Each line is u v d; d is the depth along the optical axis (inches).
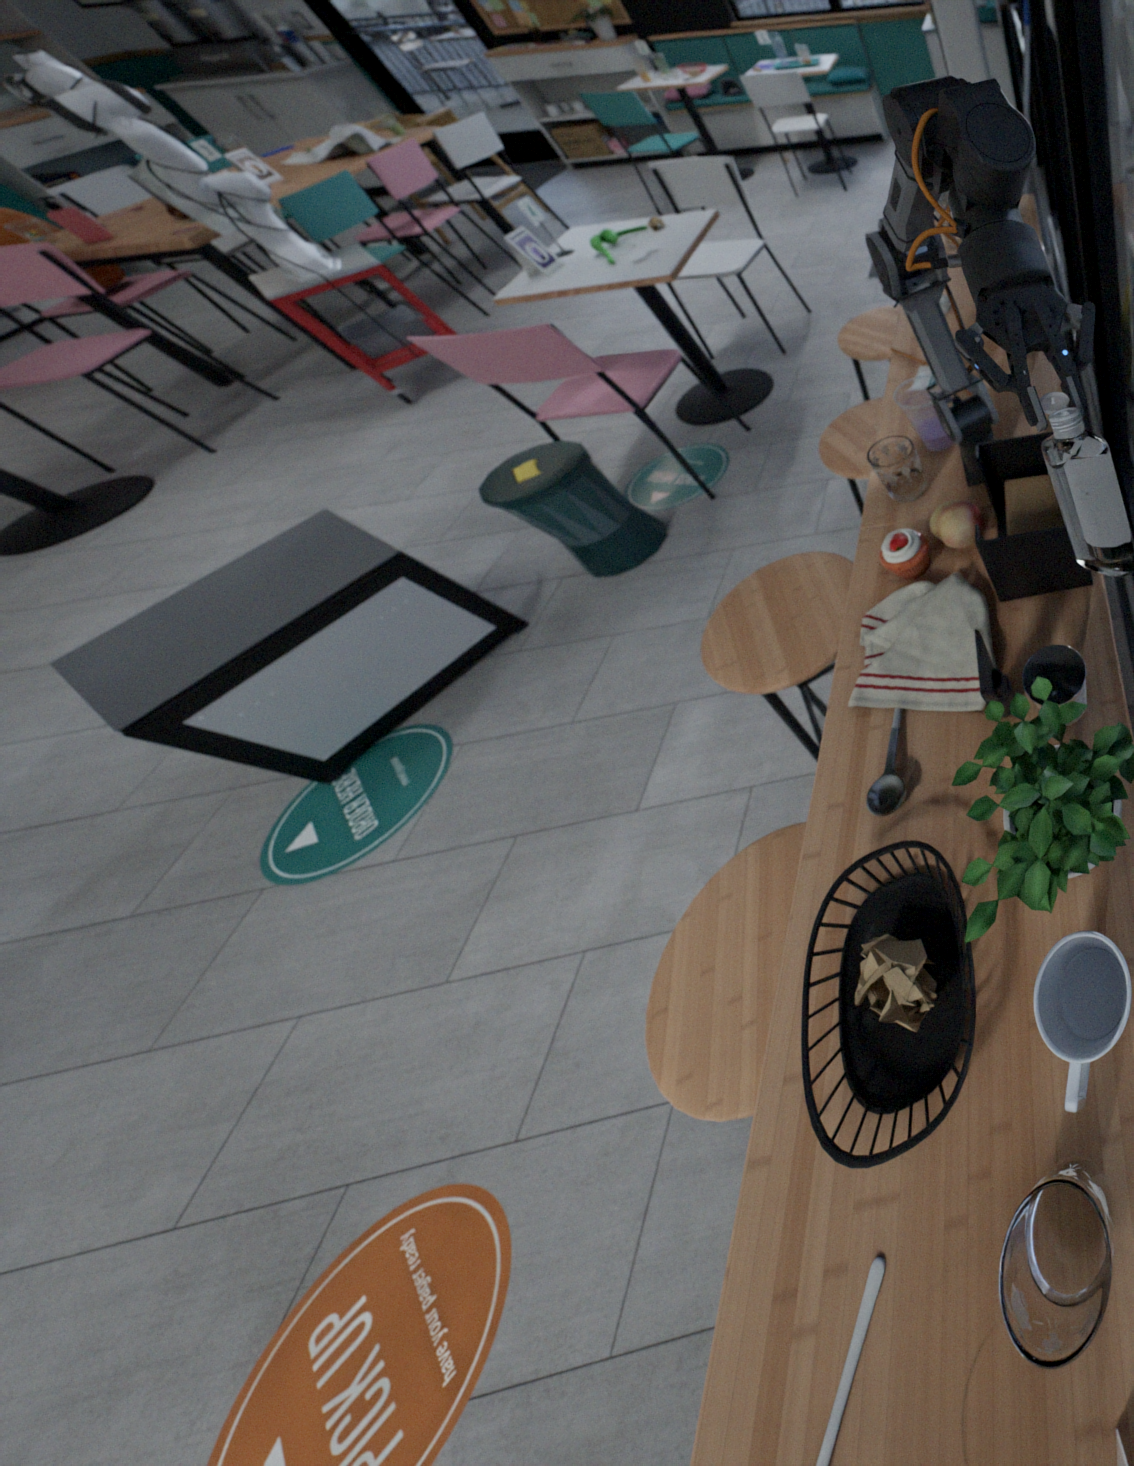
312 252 98.35
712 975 30.39
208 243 102.42
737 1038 28.66
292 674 58.19
